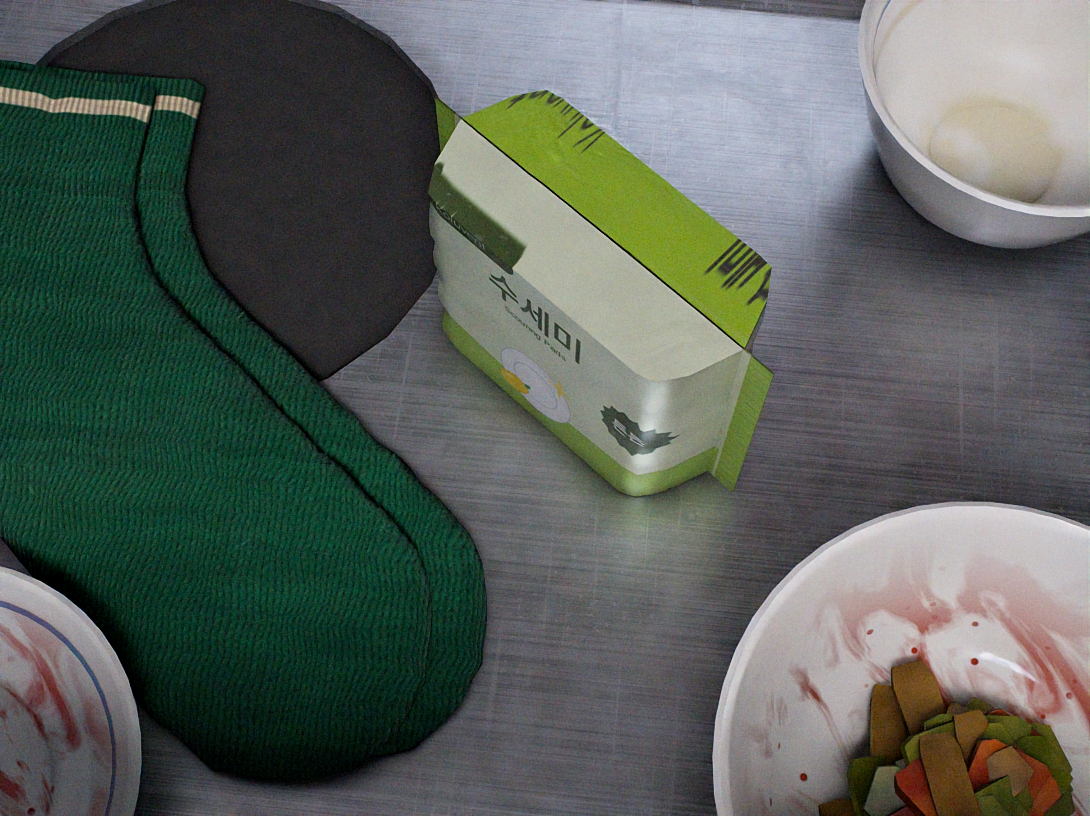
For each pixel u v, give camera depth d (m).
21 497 0.438
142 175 0.493
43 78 0.498
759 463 0.457
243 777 0.418
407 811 0.414
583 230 0.391
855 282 0.482
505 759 0.420
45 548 0.433
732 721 0.367
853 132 0.504
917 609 0.414
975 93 0.500
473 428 0.461
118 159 0.487
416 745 0.419
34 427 0.445
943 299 0.479
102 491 0.437
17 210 0.478
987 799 0.386
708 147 0.502
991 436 0.460
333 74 0.518
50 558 0.432
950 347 0.472
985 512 0.387
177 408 0.448
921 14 0.481
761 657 0.380
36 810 0.408
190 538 0.431
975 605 0.413
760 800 0.387
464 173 0.397
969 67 0.501
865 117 0.507
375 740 0.411
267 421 0.446
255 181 0.500
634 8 0.525
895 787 0.391
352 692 0.413
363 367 0.469
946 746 0.394
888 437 0.460
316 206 0.497
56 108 0.494
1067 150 0.491
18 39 0.518
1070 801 0.396
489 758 0.420
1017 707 0.417
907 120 0.493
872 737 0.408
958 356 0.471
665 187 0.396
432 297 0.479
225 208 0.496
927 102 0.497
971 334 0.474
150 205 0.488
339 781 0.418
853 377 0.468
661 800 0.416
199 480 0.439
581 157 0.400
